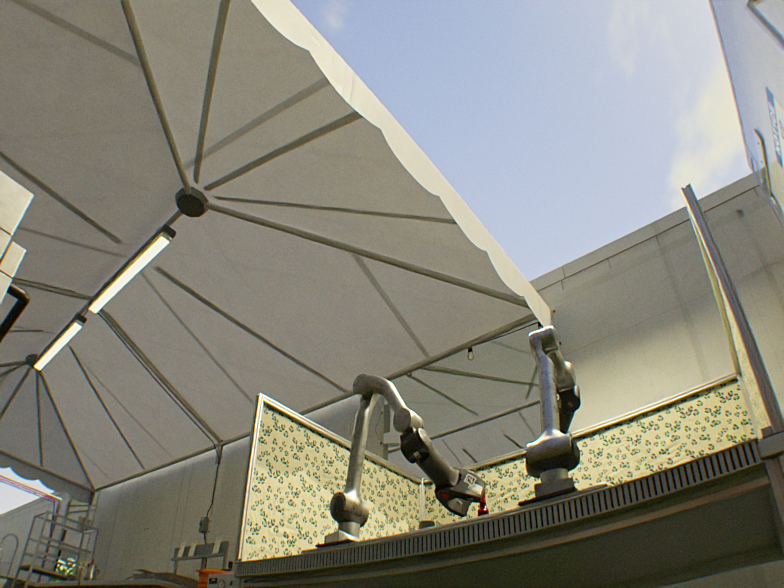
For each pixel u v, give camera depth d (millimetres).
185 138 2494
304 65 1859
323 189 2534
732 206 2455
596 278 2857
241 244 3115
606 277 2819
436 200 2339
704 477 809
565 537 968
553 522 964
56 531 6503
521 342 4413
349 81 1764
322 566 1287
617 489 909
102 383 4386
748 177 2464
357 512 1431
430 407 6306
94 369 4301
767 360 2026
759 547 1416
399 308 3095
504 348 4469
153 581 2853
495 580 1494
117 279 3293
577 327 2805
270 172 2546
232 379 3834
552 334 1374
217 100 2166
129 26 1830
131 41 1939
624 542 1178
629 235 2841
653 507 888
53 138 2259
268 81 1983
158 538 4574
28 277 3274
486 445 8783
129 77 2101
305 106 2056
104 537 5359
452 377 5077
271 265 3146
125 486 5536
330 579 1298
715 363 2195
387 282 3014
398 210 2496
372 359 3371
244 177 2659
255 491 1739
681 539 1210
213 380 3903
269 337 3485
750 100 1425
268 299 3300
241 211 2985
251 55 1879
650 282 2614
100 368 4263
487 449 8830
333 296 3162
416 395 5494
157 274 3434
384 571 1206
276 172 2530
